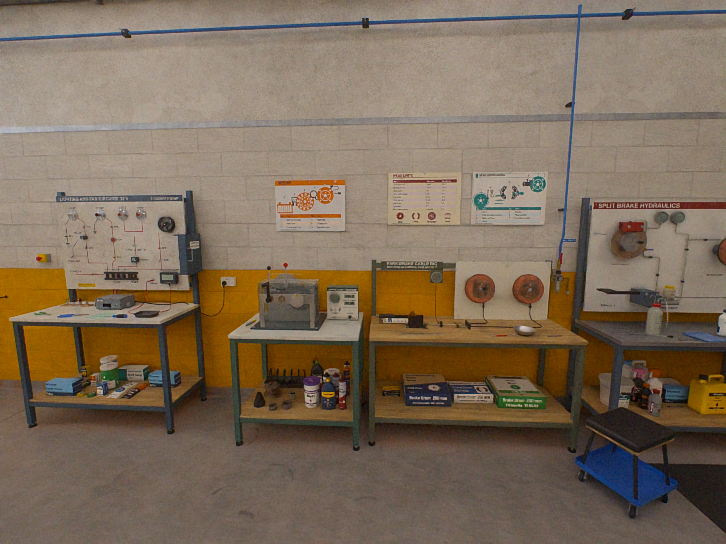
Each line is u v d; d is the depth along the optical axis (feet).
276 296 7.752
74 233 9.268
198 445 7.897
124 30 8.557
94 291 9.922
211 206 9.362
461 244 9.078
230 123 9.014
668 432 6.095
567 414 7.815
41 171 9.532
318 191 9.083
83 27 8.927
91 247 9.292
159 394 8.777
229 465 7.243
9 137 9.457
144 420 8.898
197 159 9.211
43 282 9.986
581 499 6.312
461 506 6.178
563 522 5.827
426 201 8.940
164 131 9.164
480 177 8.776
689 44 8.096
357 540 5.518
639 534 5.583
